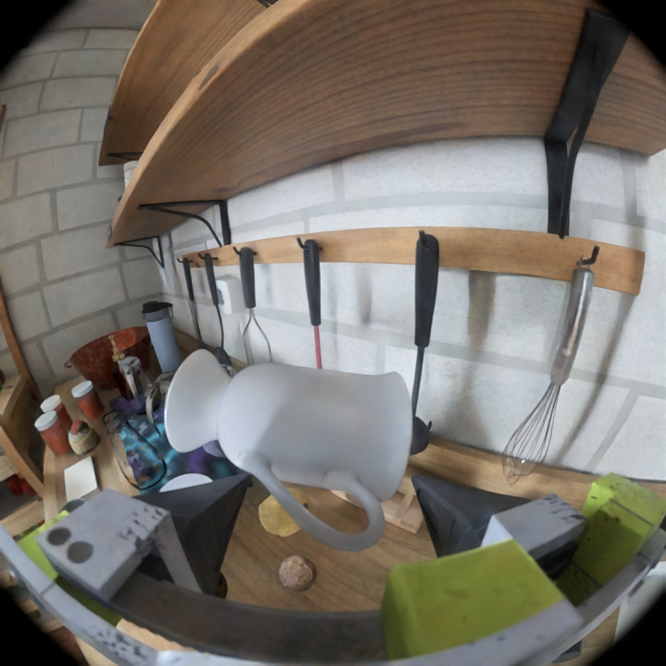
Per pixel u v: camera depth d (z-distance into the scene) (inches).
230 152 8.38
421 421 11.48
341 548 2.60
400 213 10.71
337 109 5.95
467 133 6.98
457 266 9.17
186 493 2.52
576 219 6.19
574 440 8.29
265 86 4.28
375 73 4.01
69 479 9.94
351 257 12.05
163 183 9.93
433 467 13.24
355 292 13.77
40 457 16.33
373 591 7.17
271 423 4.07
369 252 11.36
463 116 5.71
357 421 4.22
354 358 15.55
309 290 12.85
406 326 12.59
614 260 5.08
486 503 2.25
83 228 23.88
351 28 2.44
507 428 10.68
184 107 4.37
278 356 20.55
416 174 9.51
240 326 22.94
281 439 4.01
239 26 8.38
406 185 9.98
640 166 3.26
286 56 3.22
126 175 15.24
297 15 2.02
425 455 13.32
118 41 12.46
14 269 15.26
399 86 4.53
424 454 13.34
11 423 9.90
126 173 15.16
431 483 3.36
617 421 6.58
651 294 4.62
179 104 4.46
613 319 6.13
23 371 17.11
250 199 16.28
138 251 32.74
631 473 5.83
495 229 7.74
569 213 6.03
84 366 19.82
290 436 4.03
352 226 12.45
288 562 7.96
